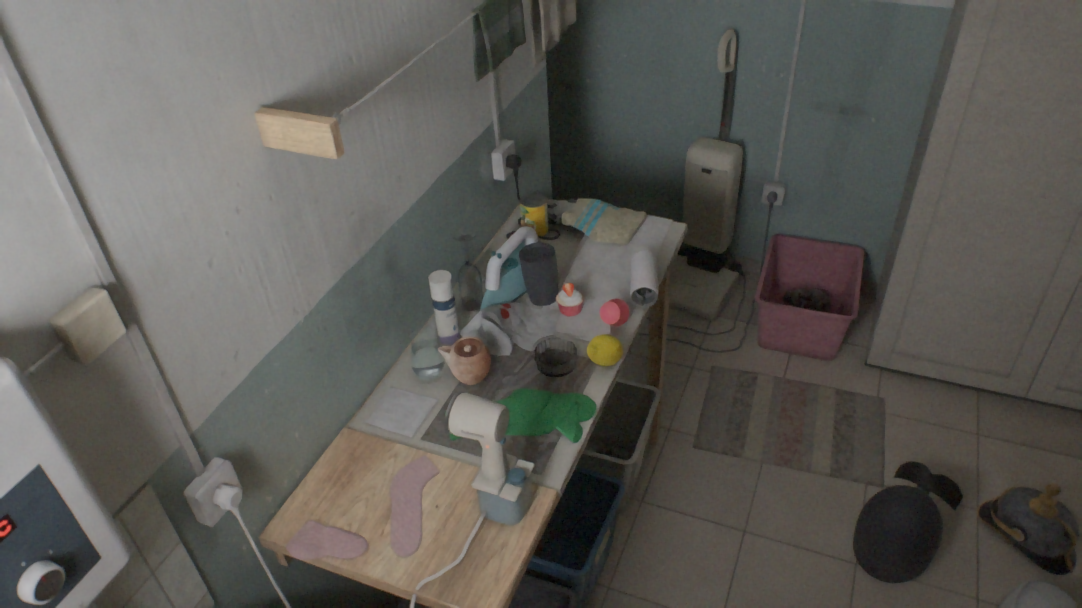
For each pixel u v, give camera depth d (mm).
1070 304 2591
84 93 1028
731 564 2469
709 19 2981
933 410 2917
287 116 1296
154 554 1305
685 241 3390
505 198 2357
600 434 2827
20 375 902
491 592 1448
